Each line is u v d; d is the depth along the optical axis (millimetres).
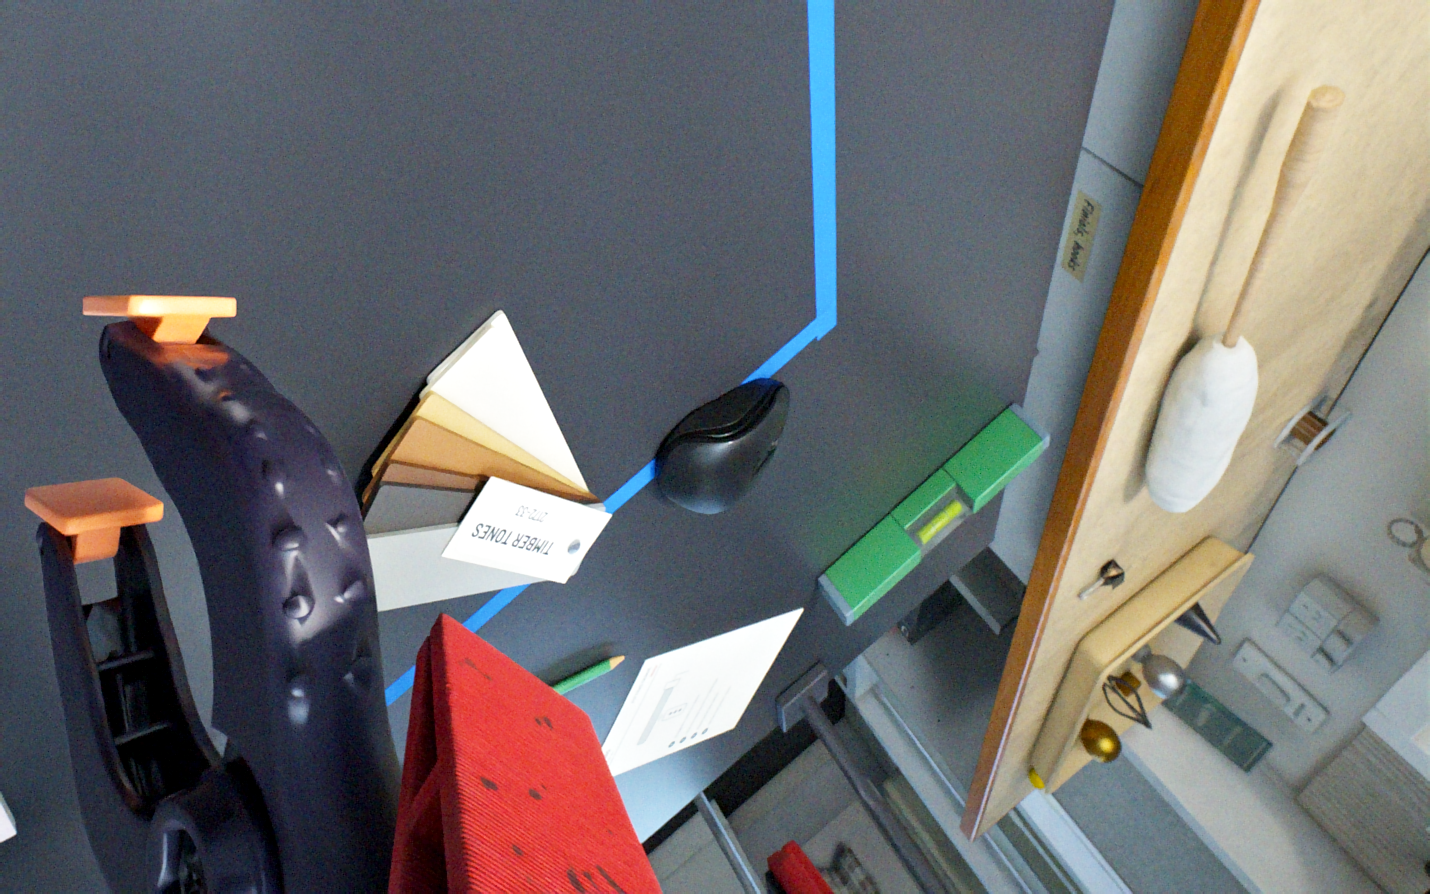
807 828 3711
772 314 609
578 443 584
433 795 58
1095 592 1188
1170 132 681
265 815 77
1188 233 736
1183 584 1268
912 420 789
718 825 2064
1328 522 1308
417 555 528
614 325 540
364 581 79
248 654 76
